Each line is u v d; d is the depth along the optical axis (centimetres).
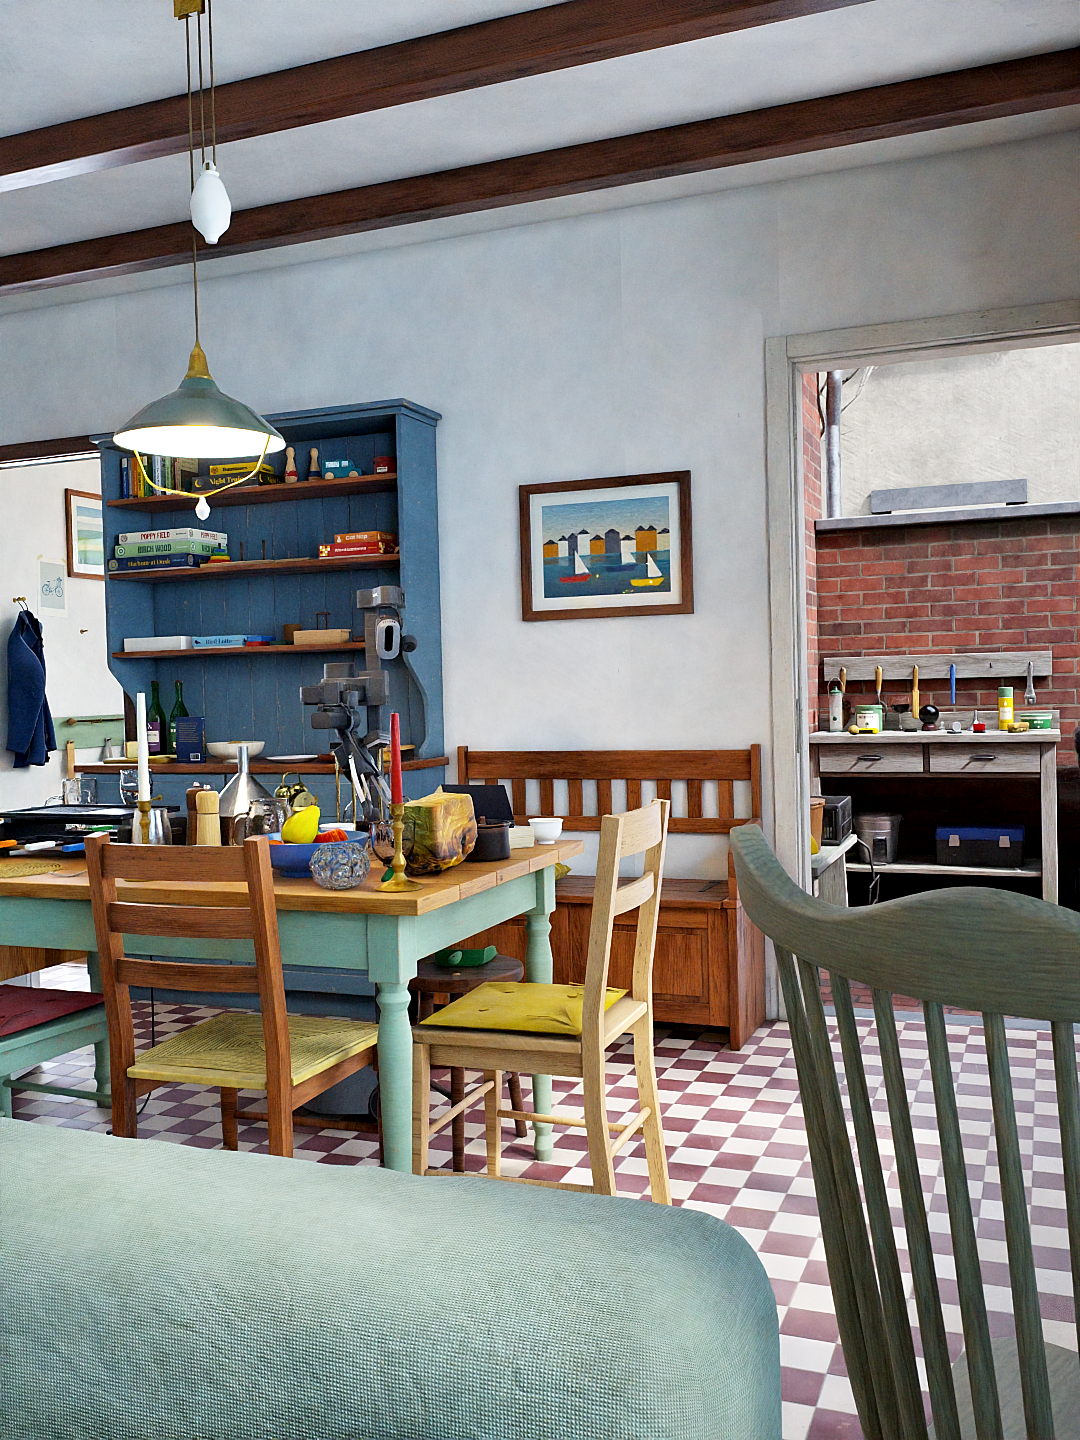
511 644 451.1
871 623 648.2
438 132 368.0
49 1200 77.2
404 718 466.4
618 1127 271.1
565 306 439.2
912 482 1031.9
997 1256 244.3
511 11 303.3
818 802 492.4
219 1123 331.5
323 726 296.0
